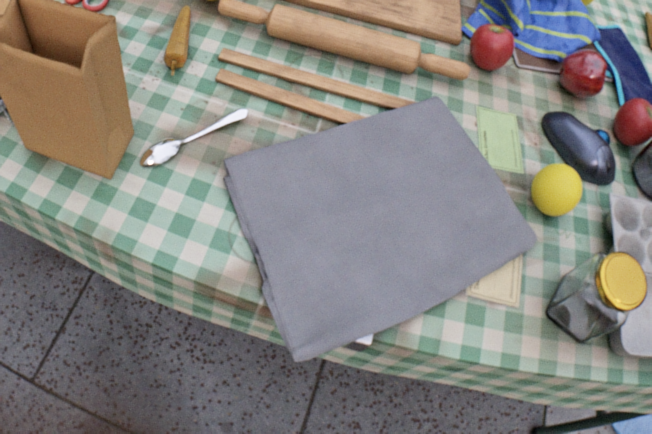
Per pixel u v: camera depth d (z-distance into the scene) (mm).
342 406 874
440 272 455
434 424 825
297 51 708
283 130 606
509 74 684
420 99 647
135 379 914
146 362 945
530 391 411
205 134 598
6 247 1124
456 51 718
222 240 496
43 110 486
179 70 673
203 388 907
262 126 610
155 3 773
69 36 503
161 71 671
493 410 830
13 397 849
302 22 689
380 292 444
